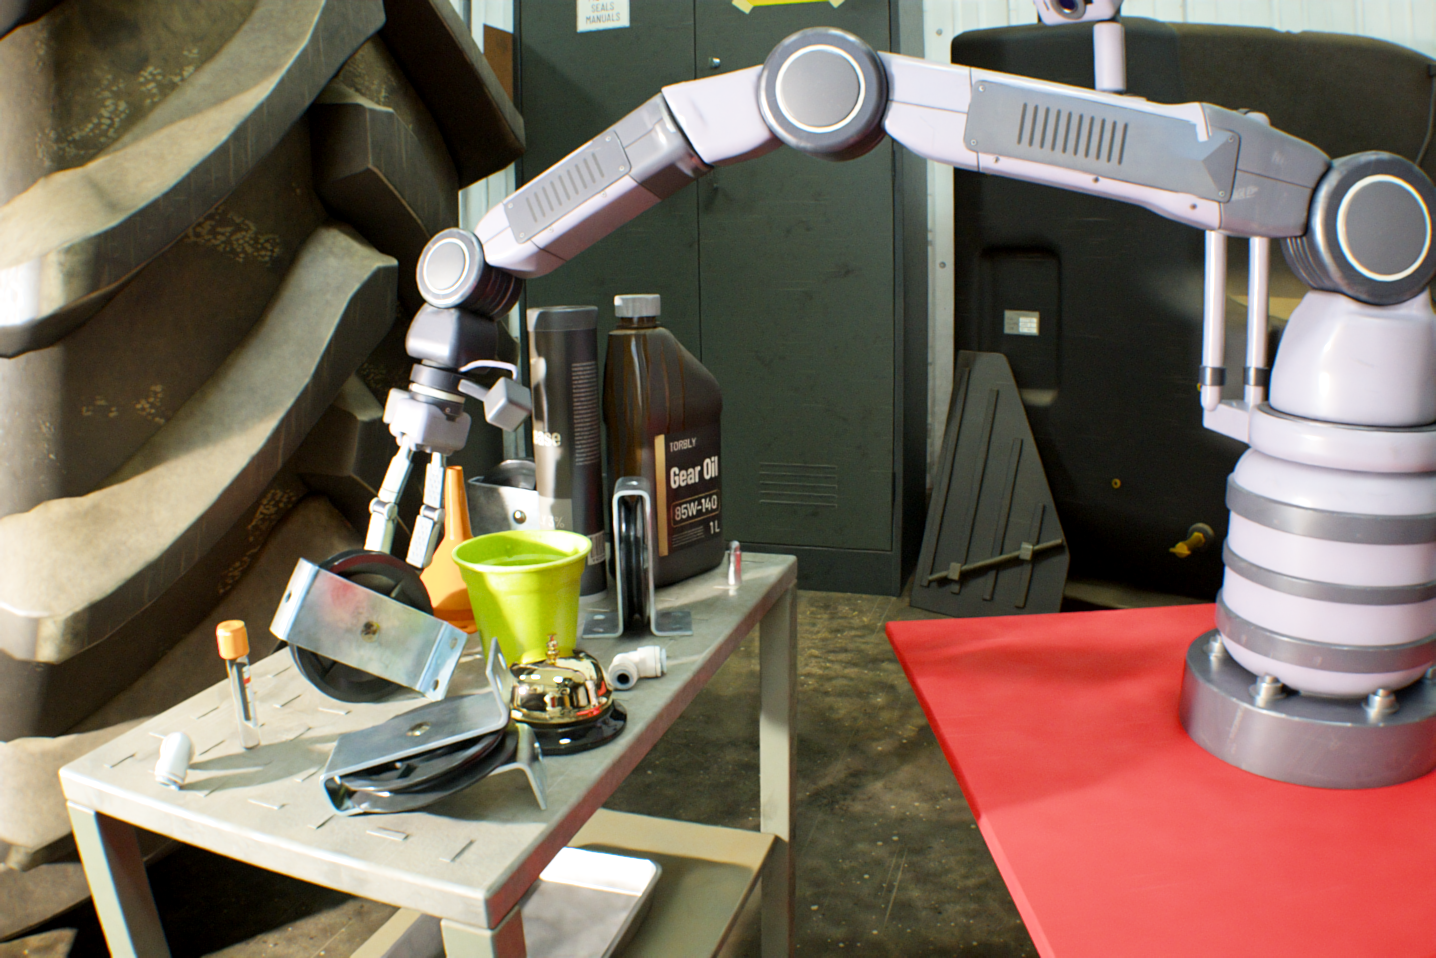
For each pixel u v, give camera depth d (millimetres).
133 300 720
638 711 661
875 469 2397
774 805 1028
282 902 1242
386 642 666
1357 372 576
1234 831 554
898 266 2285
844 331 2353
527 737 563
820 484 2443
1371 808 557
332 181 874
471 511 962
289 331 846
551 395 833
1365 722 574
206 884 1265
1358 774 579
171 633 865
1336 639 590
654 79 2357
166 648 869
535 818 530
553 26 2400
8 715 765
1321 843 528
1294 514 596
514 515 948
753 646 2161
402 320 1054
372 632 656
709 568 947
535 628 692
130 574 717
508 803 545
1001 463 2274
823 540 2469
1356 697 610
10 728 772
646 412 862
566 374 829
